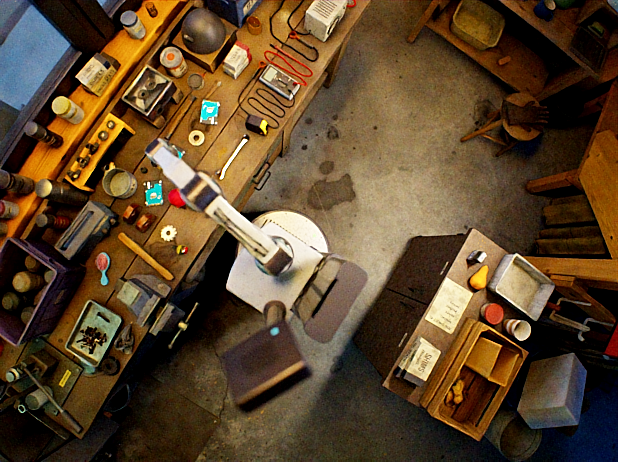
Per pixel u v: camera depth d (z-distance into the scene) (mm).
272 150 1808
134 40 1280
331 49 1500
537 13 1679
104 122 1267
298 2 1501
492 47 2249
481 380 1538
